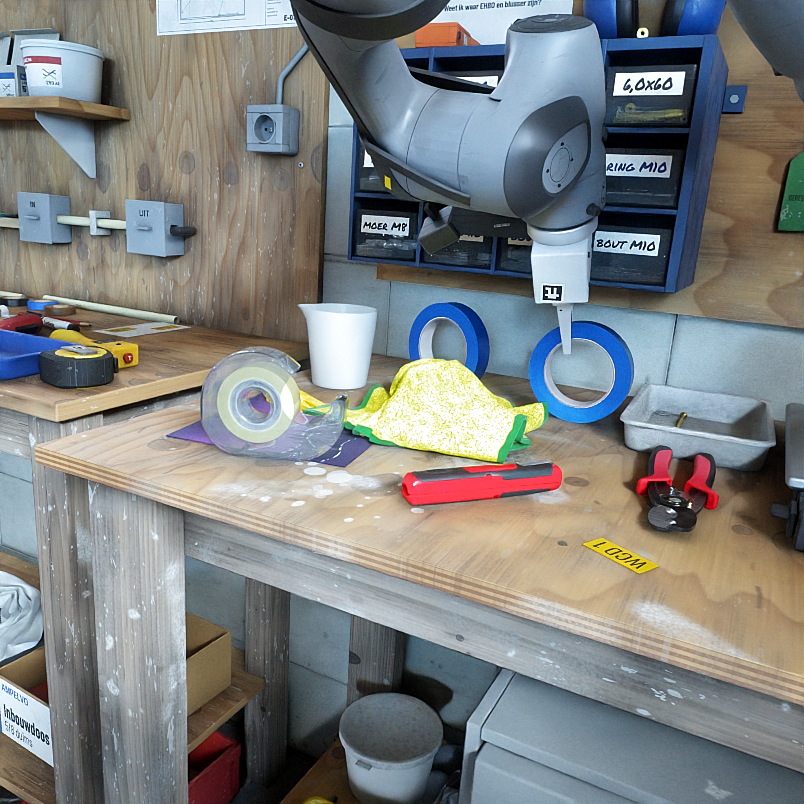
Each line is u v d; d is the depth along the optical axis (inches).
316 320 35.65
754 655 15.82
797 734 18.08
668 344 38.35
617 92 30.27
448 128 23.21
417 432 27.46
